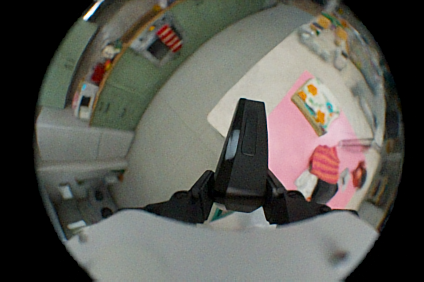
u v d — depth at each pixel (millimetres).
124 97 1006
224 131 392
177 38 871
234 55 1169
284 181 329
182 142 1295
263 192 66
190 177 1253
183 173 1279
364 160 188
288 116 334
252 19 1102
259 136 101
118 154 1395
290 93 331
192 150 1256
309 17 705
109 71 588
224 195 69
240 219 512
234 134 102
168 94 1396
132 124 1463
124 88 921
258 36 1083
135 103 1231
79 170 593
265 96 358
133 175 1571
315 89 280
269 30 1032
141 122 1531
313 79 278
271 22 1011
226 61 1194
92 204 1207
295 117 326
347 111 244
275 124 346
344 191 231
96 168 926
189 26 866
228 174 76
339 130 264
